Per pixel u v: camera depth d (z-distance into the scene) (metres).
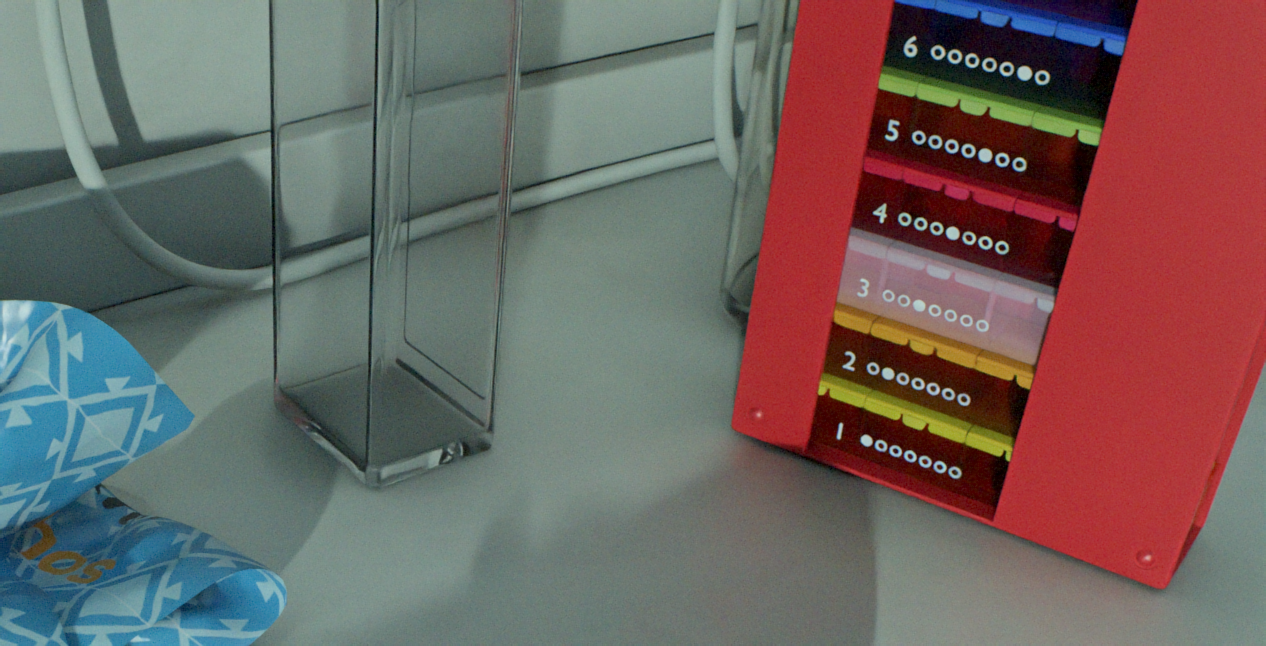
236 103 0.529
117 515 0.431
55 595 0.391
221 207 0.528
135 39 0.500
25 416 0.378
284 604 0.389
